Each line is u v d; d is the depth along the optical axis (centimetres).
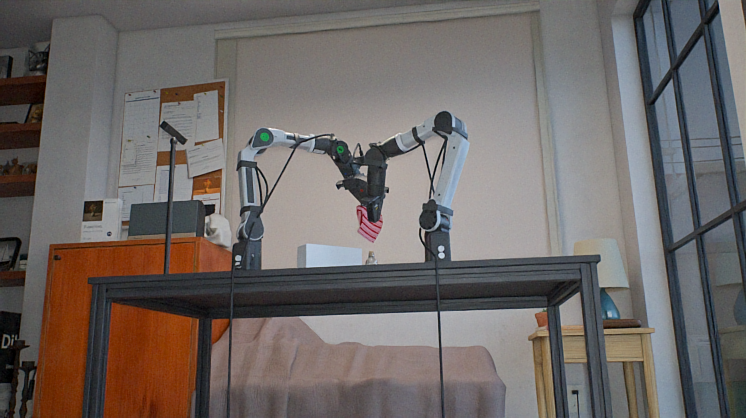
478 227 323.7
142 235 304.2
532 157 328.5
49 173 342.9
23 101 382.4
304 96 352.9
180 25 375.6
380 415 261.2
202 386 257.8
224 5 356.4
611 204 320.8
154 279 187.1
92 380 184.6
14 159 351.0
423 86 345.3
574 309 311.4
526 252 317.7
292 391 270.9
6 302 358.0
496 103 337.7
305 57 358.4
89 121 347.1
